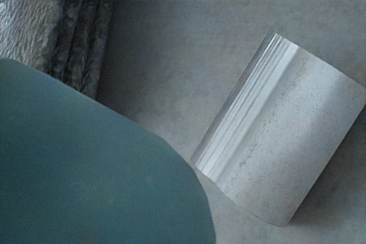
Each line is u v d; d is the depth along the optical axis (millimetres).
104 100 225
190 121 192
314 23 170
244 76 154
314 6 171
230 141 151
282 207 145
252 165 144
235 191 145
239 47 187
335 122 141
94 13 228
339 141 145
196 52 199
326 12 168
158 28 216
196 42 200
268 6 183
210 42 196
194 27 203
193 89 195
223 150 151
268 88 148
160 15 217
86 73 228
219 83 188
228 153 151
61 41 214
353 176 149
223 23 194
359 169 148
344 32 162
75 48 222
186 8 208
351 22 161
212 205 176
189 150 189
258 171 143
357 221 144
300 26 173
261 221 163
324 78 139
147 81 211
